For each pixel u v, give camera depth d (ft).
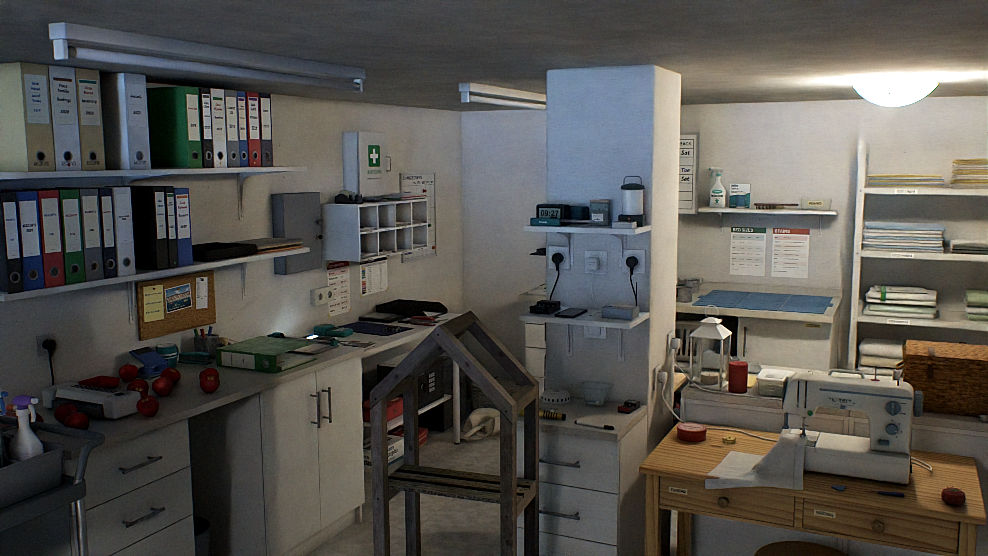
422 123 18.625
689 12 6.314
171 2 5.780
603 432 9.420
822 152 16.990
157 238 10.945
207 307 13.091
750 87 13.442
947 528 8.159
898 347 15.940
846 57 9.330
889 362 15.806
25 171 9.311
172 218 11.141
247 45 8.027
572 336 10.703
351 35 7.406
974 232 16.054
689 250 18.338
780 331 15.836
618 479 9.490
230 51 8.168
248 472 11.767
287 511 12.095
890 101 11.885
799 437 9.269
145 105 10.667
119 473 9.437
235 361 12.183
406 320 16.513
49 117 9.482
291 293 14.956
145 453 9.750
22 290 9.249
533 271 19.921
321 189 15.560
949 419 9.788
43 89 9.399
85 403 10.004
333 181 15.870
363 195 16.109
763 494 8.854
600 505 9.595
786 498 8.760
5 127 9.358
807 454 9.051
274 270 14.509
